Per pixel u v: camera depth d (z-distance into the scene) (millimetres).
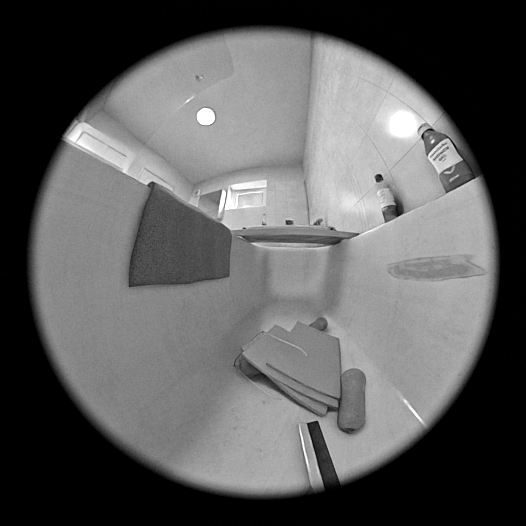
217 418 71
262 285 761
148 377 74
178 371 133
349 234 442
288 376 147
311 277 738
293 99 481
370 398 65
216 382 153
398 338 115
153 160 971
